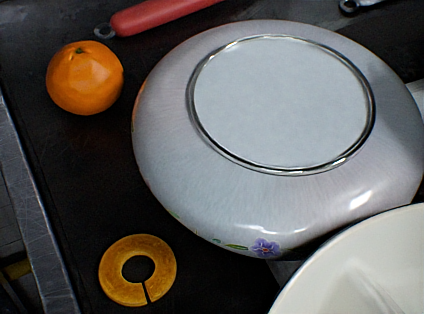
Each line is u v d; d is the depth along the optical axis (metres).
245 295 0.370
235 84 0.383
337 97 0.380
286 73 0.391
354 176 0.345
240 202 0.334
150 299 0.369
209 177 0.342
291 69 0.394
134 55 0.505
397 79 0.403
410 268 0.360
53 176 0.428
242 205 0.334
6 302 0.908
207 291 0.372
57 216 0.408
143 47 0.511
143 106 0.382
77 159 0.437
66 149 0.443
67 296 0.371
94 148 0.443
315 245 0.335
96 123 0.458
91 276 0.379
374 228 0.325
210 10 0.540
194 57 0.399
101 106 0.444
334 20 0.530
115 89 0.445
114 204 0.412
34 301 1.223
